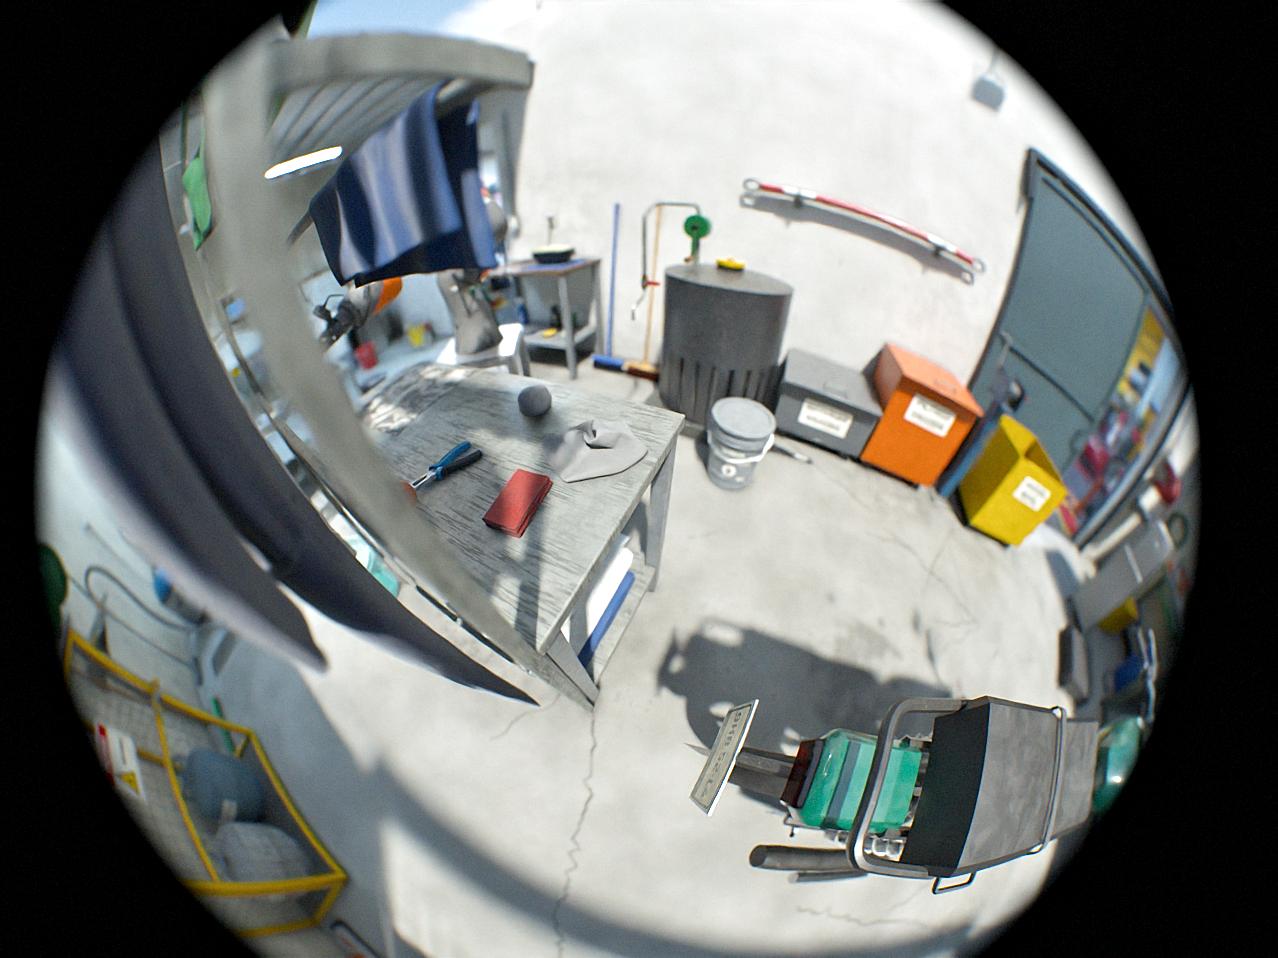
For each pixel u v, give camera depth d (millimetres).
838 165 938
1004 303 803
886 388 1423
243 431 144
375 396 884
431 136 112
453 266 234
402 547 164
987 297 874
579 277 2276
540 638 402
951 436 1220
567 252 1857
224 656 859
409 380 929
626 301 2271
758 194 1313
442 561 198
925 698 245
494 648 667
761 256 1598
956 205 658
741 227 1520
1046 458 888
